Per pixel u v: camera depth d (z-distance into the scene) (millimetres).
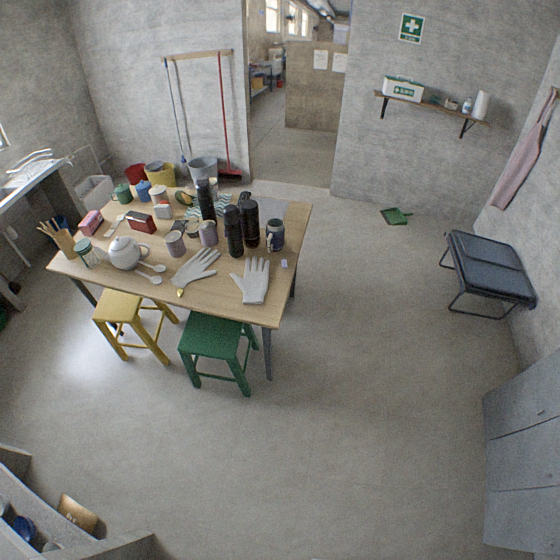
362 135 2149
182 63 1903
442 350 1574
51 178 1856
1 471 643
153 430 1240
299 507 1027
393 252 2171
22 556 276
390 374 1481
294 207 1285
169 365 1496
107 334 1273
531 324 1429
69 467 1031
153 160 2829
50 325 1618
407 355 1560
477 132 1782
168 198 1297
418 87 1533
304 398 1397
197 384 1371
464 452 1144
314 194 2726
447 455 1147
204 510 999
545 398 821
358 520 974
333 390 1426
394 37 1436
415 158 2167
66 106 1973
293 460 1180
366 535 921
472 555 761
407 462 1147
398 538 894
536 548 489
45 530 547
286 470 1147
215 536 919
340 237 2274
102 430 1202
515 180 1664
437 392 1392
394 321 1725
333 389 1430
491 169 1976
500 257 1653
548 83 1146
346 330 1681
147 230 1129
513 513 711
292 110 3959
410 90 1570
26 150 1718
